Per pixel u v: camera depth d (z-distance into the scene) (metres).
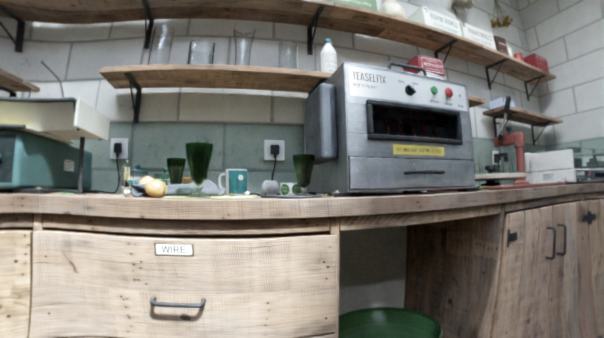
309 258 0.622
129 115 1.094
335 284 0.633
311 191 1.074
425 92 0.852
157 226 0.562
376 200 0.674
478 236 0.913
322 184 0.955
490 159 1.595
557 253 0.885
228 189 1.045
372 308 1.183
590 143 1.460
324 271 0.629
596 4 1.422
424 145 0.835
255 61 1.257
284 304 0.600
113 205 0.521
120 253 0.516
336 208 0.647
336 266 0.637
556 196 0.936
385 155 0.796
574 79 1.540
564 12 1.571
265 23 1.283
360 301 1.271
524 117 1.541
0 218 0.458
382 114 0.901
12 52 0.950
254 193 0.762
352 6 1.159
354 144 0.773
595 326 0.940
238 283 0.578
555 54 1.654
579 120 1.522
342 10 1.171
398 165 0.800
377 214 0.674
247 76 1.069
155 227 0.560
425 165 0.825
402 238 1.351
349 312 1.156
